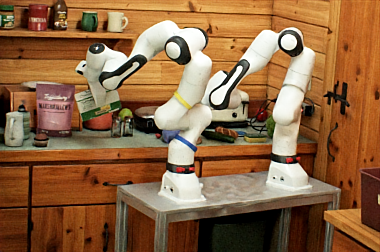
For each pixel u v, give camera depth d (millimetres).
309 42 4508
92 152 3938
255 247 4462
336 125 4209
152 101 4674
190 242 4220
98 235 4025
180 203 3634
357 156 4039
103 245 4043
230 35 4818
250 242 4443
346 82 4134
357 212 3269
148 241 4131
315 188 4025
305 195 3927
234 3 4798
